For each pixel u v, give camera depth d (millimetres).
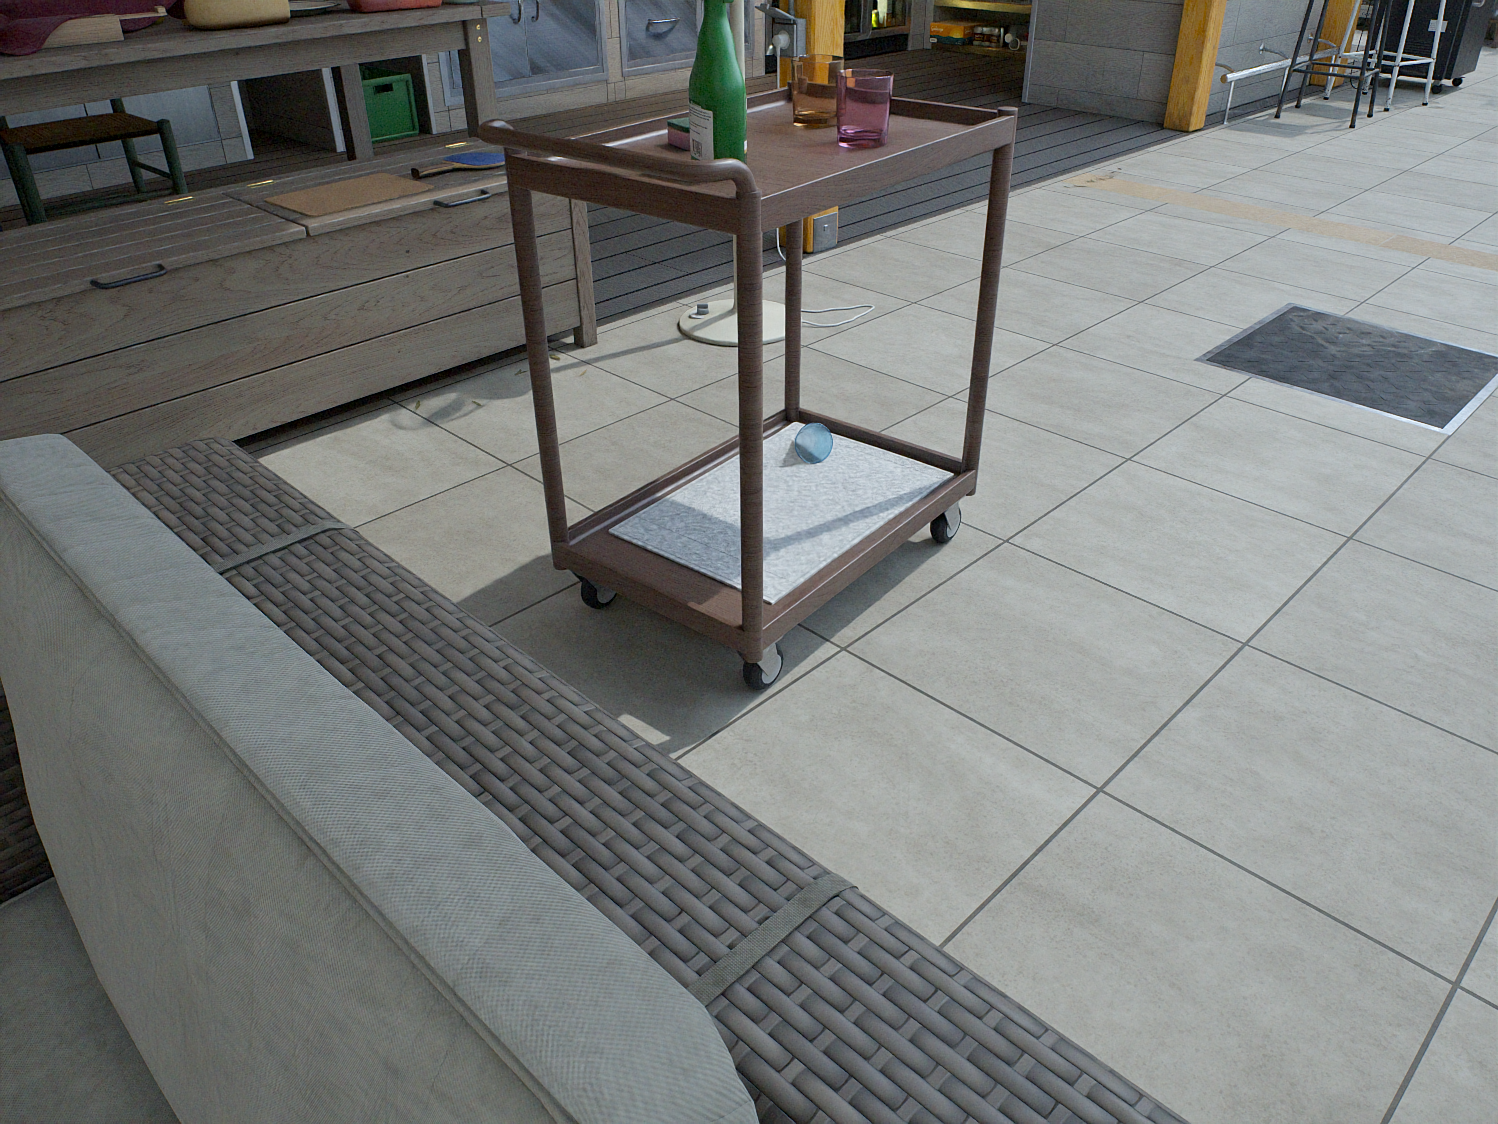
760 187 1345
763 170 1419
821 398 2539
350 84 3428
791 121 1687
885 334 2876
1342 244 3548
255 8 2481
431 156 2678
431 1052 352
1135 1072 1124
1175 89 4977
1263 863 1358
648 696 1644
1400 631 1763
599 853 538
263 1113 442
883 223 3753
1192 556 1958
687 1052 331
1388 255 3451
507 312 2608
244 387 2220
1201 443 2335
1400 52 5366
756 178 1384
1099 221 3767
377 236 2303
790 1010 464
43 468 655
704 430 2402
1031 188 4147
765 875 526
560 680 662
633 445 2344
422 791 421
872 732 1572
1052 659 1711
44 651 549
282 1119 429
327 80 4640
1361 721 1579
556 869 530
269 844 420
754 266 1250
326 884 399
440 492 2178
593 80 5578
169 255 2024
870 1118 423
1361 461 2262
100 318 1977
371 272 2324
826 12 3120
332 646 682
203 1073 526
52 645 548
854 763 1519
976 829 1413
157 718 483
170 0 2614
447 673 659
